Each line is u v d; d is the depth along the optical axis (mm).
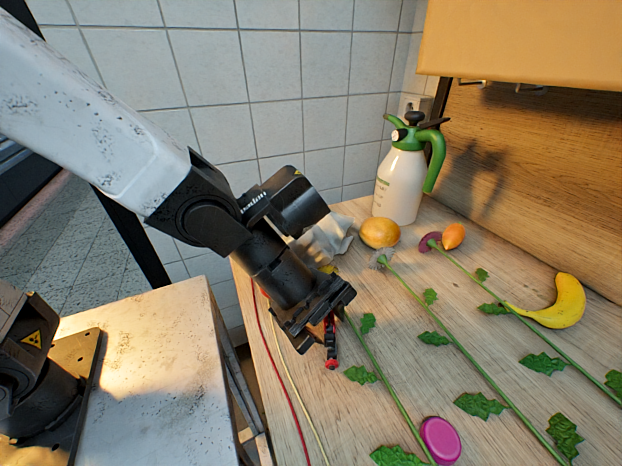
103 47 492
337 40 650
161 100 573
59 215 2389
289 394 317
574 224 447
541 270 491
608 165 391
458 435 270
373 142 870
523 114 477
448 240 514
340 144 822
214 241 215
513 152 508
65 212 2433
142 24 496
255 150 721
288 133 733
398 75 771
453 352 359
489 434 282
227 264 906
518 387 321
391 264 509
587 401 308
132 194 175
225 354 568
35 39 138
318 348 366
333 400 311
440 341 353
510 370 338
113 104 161
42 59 133
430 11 425
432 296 414
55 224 2262
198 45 546
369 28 665
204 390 302
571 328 388
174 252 795
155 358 334
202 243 211
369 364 347
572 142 423
